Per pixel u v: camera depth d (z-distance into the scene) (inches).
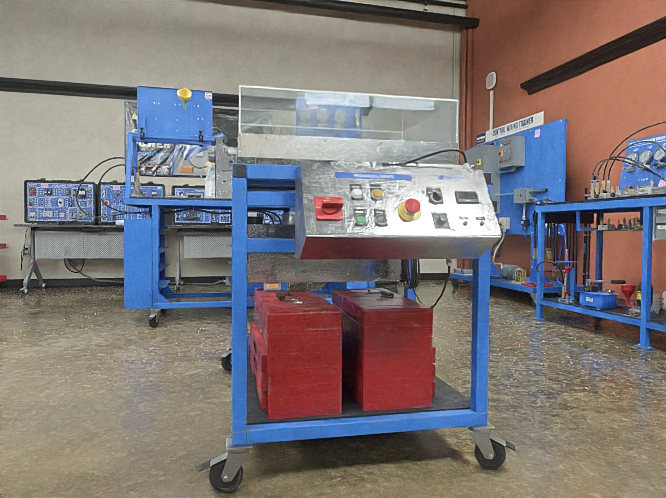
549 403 79.97
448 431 68.45
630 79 173.56
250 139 58.23
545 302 153.52
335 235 44.93
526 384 89.89
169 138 146.81
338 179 48.15
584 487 53.66
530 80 221.59
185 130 154.51
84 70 235.95
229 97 249.79
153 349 114.15
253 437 52.07
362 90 270.59
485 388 57.43
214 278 253.89
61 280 236.17
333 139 60.26
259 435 52.19
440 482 54.50
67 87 232.06
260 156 58.53
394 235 46.12
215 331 134.97
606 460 60.07
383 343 57.34
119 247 223.44
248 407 58.12
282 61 259.25
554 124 185.49
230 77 252.91
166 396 82.00
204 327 140.41
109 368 98.28
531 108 226.63
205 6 248.78
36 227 221.72
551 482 54.68
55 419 71.74
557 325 147.32
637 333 136.41
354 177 48.61
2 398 80.46
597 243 162.06
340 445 63.73
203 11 248.62
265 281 76.46
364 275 79.69
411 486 53.60
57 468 57.06
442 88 282.38
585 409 77.37
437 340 125.78
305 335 55.07
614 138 180.40
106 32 237.83
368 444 64.09
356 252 48.68
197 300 194.23
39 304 180.98
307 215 45.47
